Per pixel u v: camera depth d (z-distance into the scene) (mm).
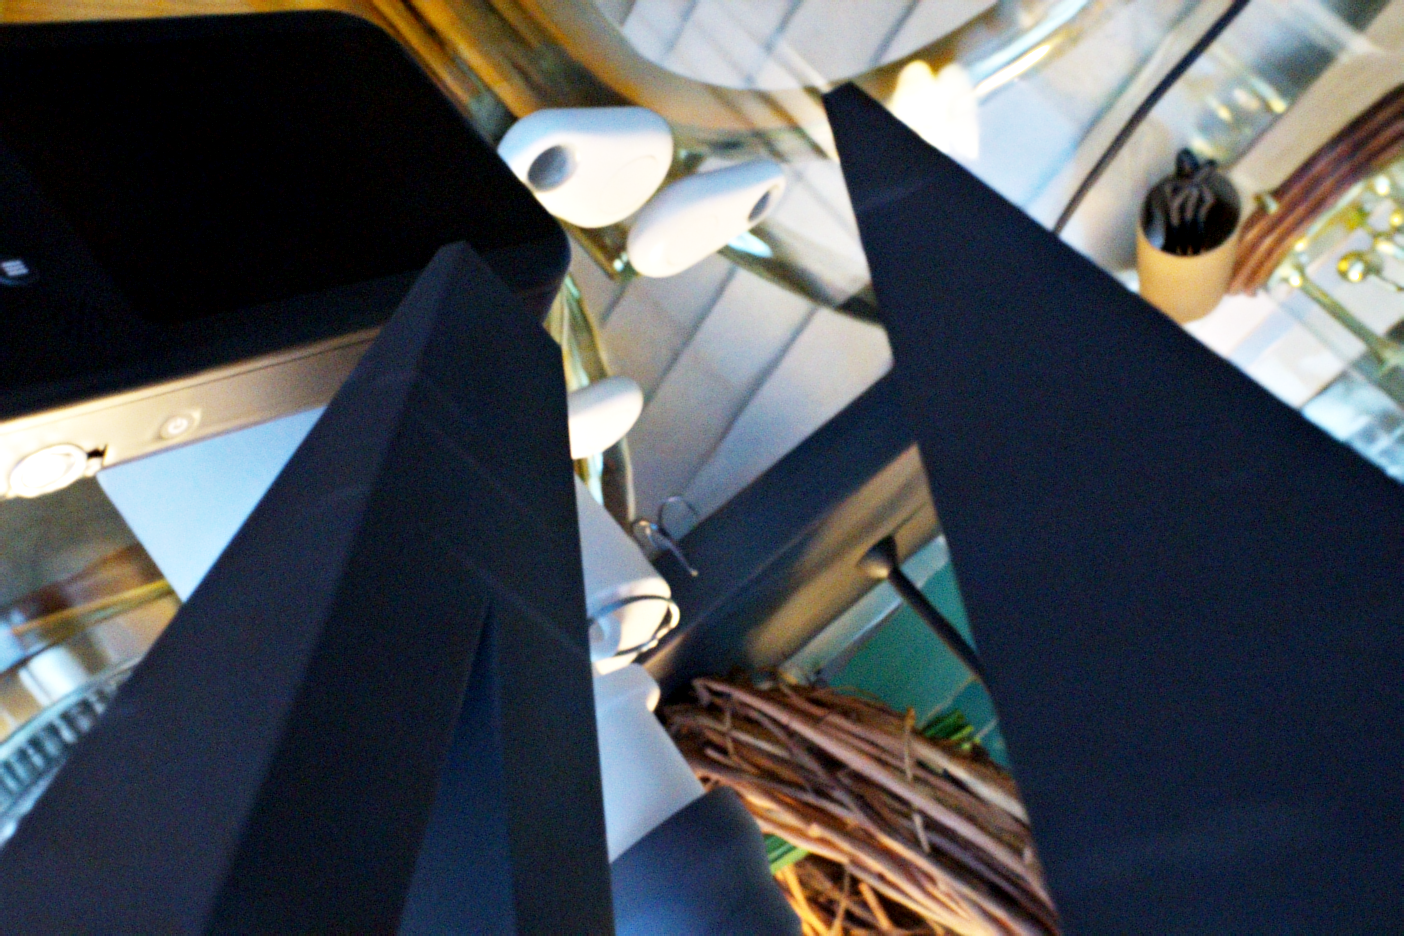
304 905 51
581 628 73
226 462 251
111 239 172
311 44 215
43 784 318
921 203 55
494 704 65
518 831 64
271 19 215
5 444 154
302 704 52
